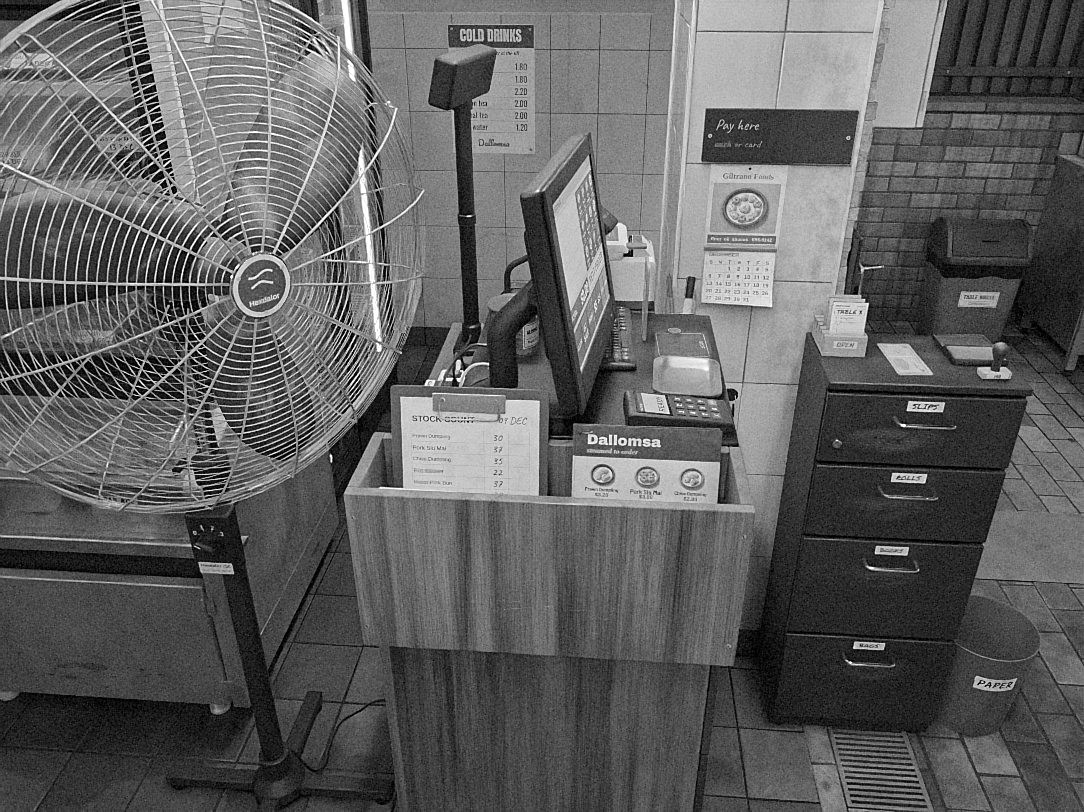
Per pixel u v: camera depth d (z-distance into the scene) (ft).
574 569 4.026
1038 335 14.338
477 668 4.964
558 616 4.169
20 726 7.290
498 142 12.373
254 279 4.055
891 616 6.529
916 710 6.958
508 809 5.527
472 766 5.362
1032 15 12.819
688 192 6.001
